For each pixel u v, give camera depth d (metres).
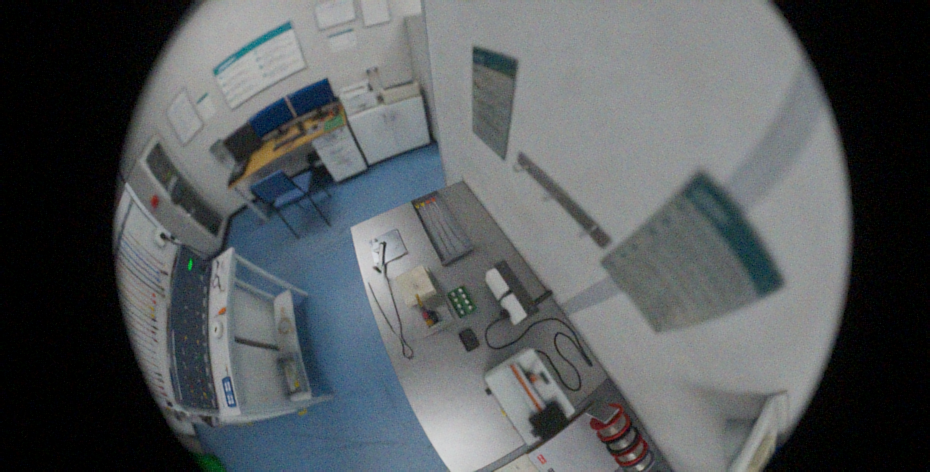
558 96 0.347
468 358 0.629
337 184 2.258
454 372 0.602
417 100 2.074
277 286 1.502
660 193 0.259
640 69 0.196
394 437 0.973
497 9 0.331
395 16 1.560
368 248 0.849
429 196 1.015
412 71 2.218
